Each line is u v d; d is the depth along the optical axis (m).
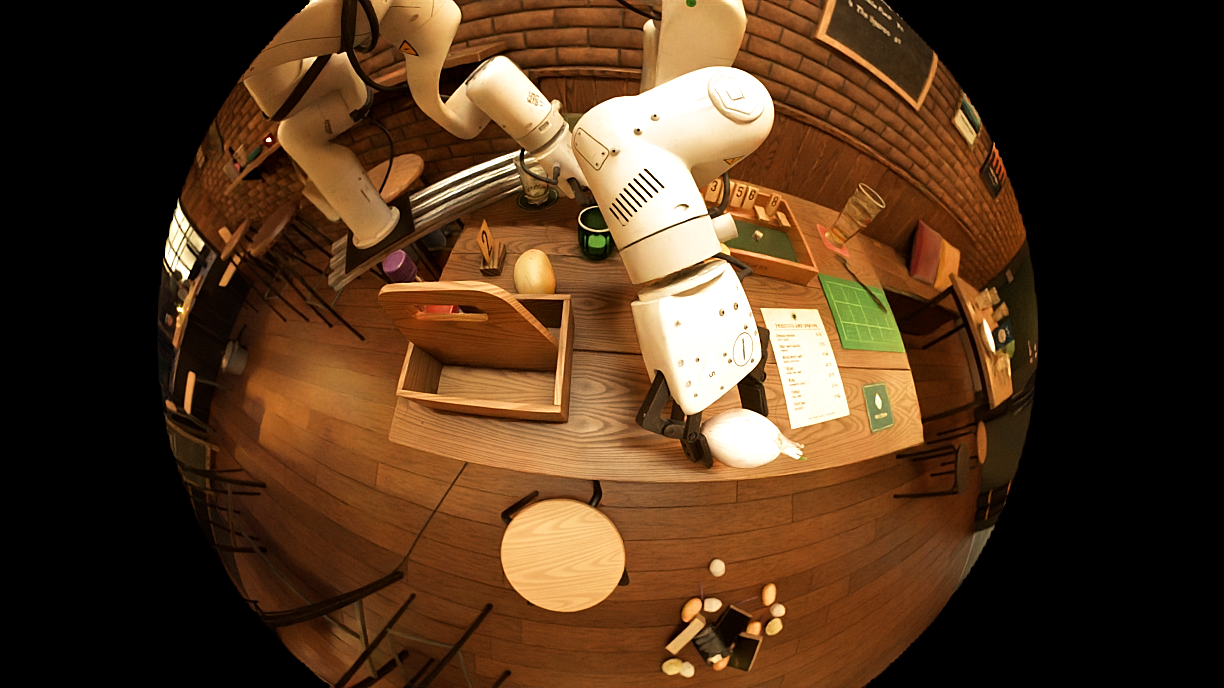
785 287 0.434
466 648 0.578
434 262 0.785
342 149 0.268
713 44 0.150
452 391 0.332
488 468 0.949
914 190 0.681
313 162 0.229
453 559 0.771
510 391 0.336
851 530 0.779
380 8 0.062
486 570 0.766
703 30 0.137
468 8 0.419
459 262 0.438
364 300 1.276
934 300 0.719
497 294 0.183
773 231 0.489
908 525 0.706
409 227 0.434
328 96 0.177
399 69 0.553
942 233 0.773
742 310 0.194
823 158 0.771
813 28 0.345
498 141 0.961
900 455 0.885
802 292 0.432
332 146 0.250
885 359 0.374
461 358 0.317
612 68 0.652
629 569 0.794
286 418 0.925
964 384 1.075
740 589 0.728
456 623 0.634
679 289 0.166
